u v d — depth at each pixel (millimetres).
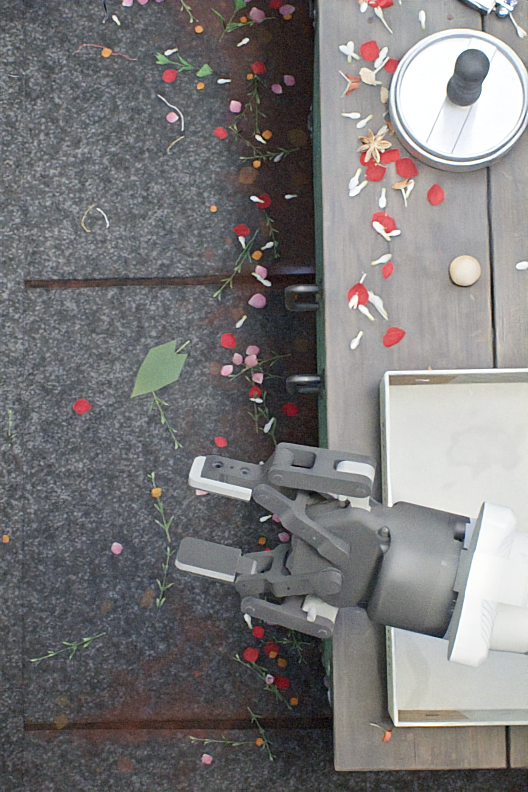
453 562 812
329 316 1306
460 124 1293
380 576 815
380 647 1272
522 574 786
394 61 1327
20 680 1986
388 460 1204
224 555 876
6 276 2049
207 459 830
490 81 1299
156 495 2008
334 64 1332
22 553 2005
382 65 1326
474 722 1179
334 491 806
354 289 1304
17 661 1989
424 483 1282
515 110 1295
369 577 844
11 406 2028
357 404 1296
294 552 845
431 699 1261
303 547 840
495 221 1311
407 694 1262
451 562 812
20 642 1992
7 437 2024
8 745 1977
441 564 812
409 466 1284
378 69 1326
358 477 802
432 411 1289
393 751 1262
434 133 1292
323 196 1319
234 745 1967
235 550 881
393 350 1301
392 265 1306
